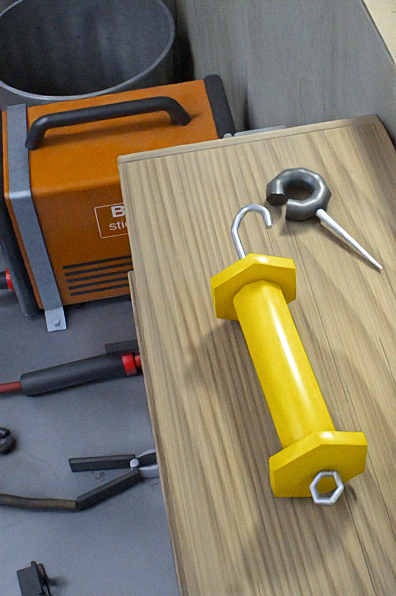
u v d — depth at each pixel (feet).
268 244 2.028
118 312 4.909
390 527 1.577
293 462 1.519
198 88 4.791
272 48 3.814
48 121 4.400
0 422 4.446
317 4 2.860
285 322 1.741
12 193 4.277
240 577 1.518
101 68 8.798
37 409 4.499
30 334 4.812
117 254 4.690
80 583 3.889
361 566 1.529
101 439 4.385
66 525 4.078
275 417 1.623
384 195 2.125
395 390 1.770
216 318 1.893
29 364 4.682
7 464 4.288
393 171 2.178
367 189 2.139
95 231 4.547
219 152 2.229
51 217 4.421
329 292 1.936
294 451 1.521
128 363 4.557
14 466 4.281
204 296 1.932
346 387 1.776
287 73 3.570
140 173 2.183
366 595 1.494
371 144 2.242
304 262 1.992
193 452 1.683
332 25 2.713
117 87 7.209
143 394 4.559
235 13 4.755
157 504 4.152
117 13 8.385
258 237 2.043
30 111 4.686
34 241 4.483
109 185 4.367
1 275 4.818
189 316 1.897
